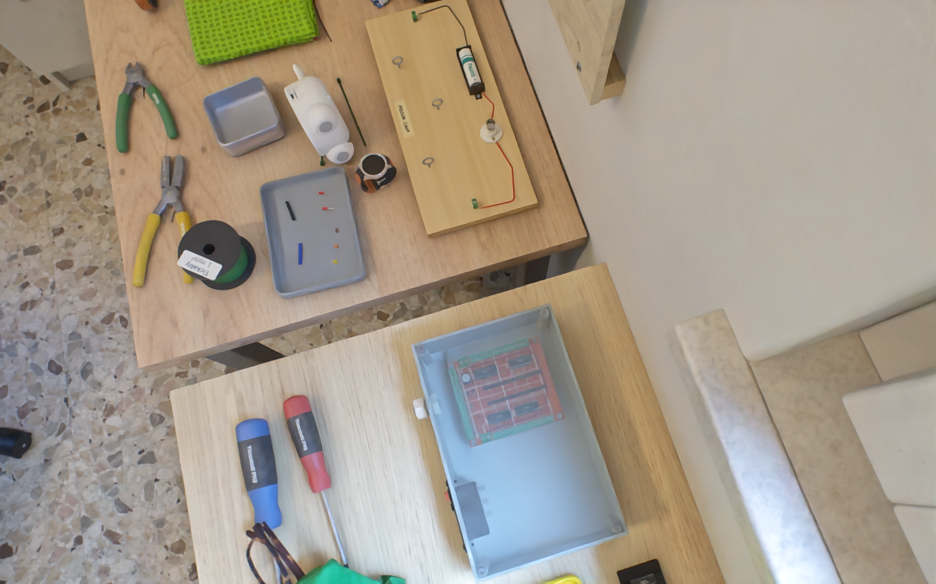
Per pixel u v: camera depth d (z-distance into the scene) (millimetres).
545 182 713
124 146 731
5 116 1638
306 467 594
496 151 710
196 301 684
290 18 764
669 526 589
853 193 246
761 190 313
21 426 1412
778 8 258
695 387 392
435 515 597
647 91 418
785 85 268
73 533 1345
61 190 1574
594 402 623
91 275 1508
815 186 268
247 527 599
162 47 778
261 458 588
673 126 394
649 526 589
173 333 675
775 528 362
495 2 783
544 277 873
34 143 1613
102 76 768
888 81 212
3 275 1514
